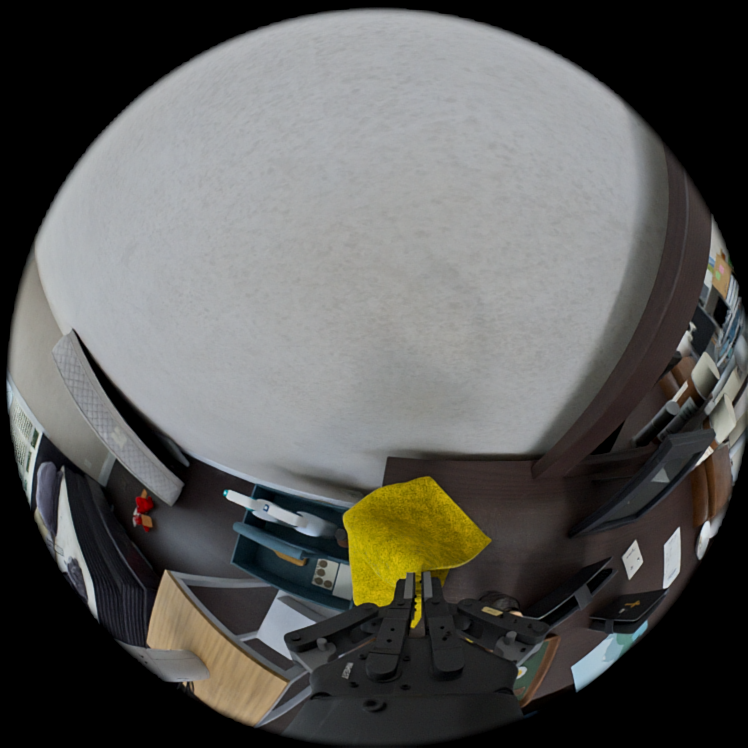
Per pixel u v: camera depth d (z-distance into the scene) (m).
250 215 0.127
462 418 0.276
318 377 0.264
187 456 1.347
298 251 0.150
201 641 0.126
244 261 0.160
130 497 1.065
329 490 0.787
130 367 0.414
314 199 0.118
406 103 0.061
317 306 0.188
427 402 0.263
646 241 0.064
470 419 0.274
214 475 1.224
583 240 0.095
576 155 0.052
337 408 0.309
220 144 0.076
